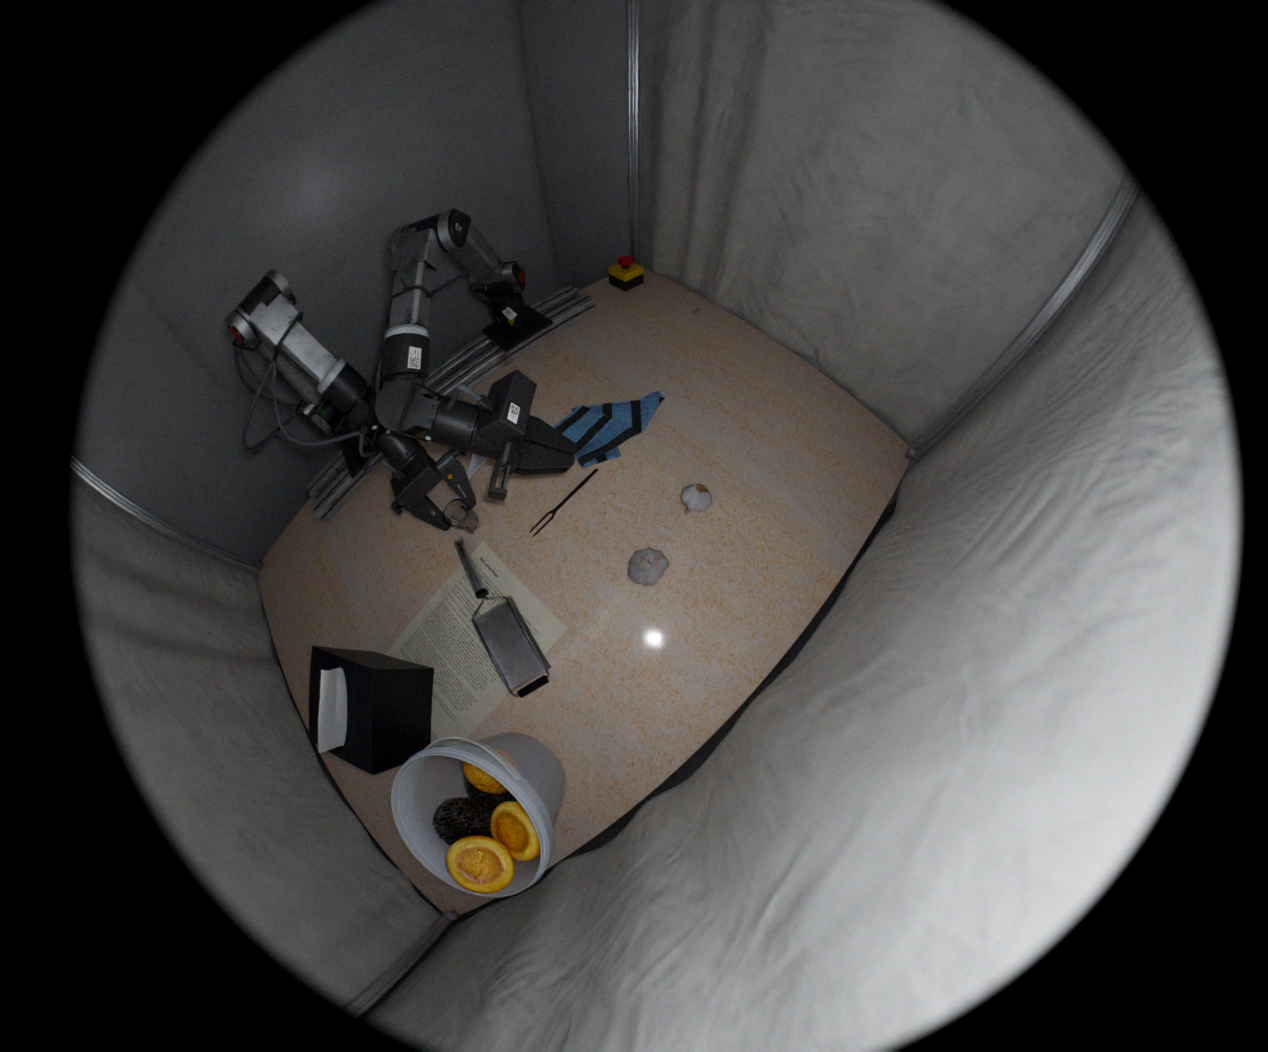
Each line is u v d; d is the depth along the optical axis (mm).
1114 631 56
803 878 118
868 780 154
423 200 605
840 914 75
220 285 248
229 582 365
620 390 656
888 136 225
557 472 430
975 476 318
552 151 672
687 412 638
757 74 242
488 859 215
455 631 475
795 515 563
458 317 1041
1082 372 149
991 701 118
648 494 572
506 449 376
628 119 438
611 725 435
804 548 541
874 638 312
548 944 153
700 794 336
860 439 631
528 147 672
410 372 302
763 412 645
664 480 582
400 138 381
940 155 195
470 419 342
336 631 454
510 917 234
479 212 774
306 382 353
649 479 582
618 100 428
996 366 354
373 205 498
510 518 550
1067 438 153
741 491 578
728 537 546
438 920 224
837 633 408
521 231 945
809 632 683
